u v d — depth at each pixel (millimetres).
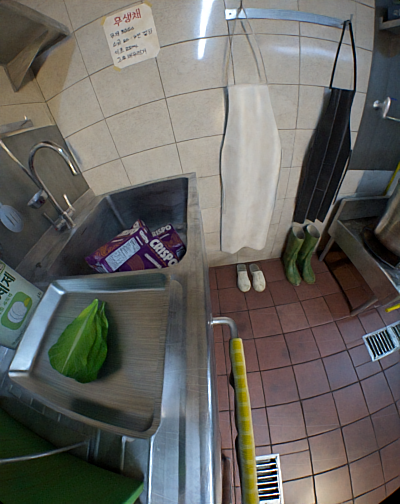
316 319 838
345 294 883
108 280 303
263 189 777
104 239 760
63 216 548
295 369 677
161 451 118
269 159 654
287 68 401
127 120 574
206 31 333
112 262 449
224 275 1262
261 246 1069
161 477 93
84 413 130
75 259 554
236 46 367
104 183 792
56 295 320
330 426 408
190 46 375
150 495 74
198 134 631
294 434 443
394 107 373
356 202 750
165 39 353
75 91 453
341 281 959
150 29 322
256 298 1060
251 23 297
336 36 257
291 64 387
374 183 709
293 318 891
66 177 630
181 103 536
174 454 114
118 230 902
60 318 285
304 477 274
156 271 285
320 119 526
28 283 288
